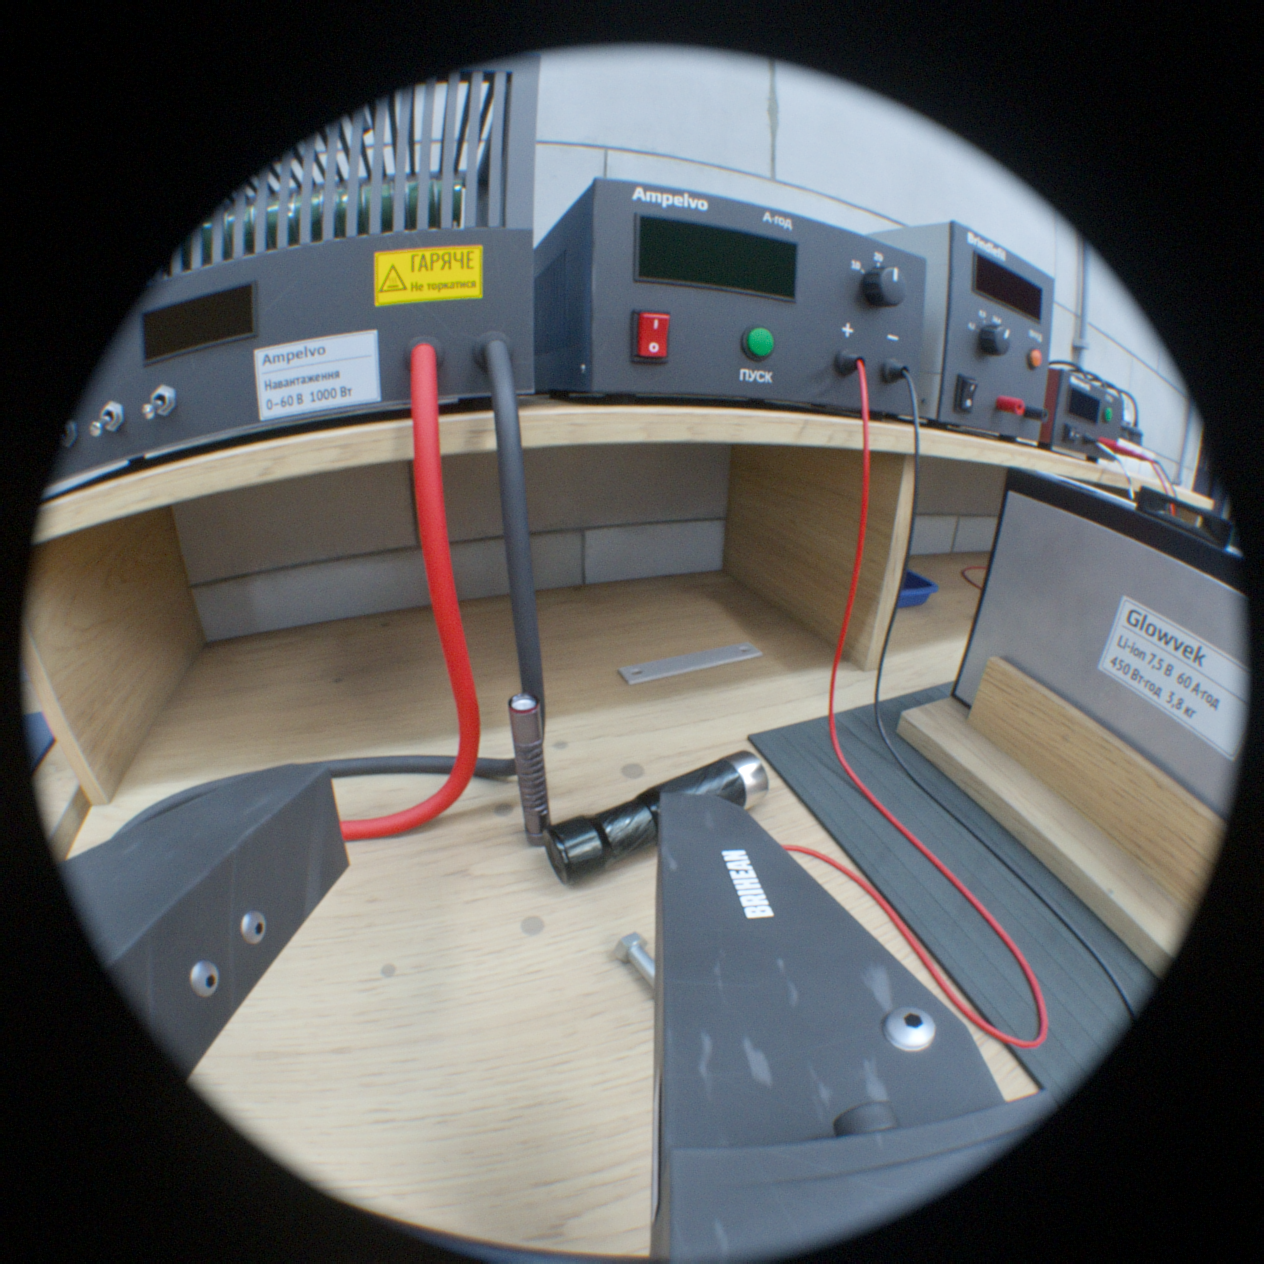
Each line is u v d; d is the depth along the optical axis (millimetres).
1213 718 172
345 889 234
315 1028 168
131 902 52
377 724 357
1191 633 182
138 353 161
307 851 92
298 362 199
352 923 217
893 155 447
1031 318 319
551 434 247
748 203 228
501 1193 123
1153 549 198
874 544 398
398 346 214
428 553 206
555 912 235
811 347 282
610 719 372
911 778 311
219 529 426
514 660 440
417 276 200
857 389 305
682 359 263
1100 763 233
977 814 279
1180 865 179
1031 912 214
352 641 465
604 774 322
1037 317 320
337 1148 125
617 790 310
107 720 268
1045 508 260
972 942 205
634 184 208
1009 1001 174
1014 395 351
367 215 231
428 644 462
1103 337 698
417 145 325
